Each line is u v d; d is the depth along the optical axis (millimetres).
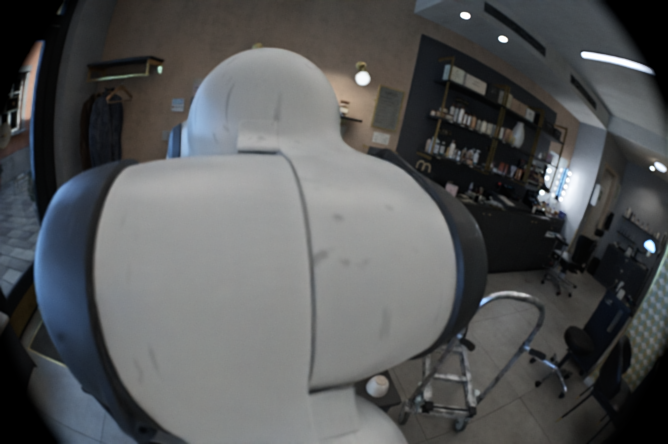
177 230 64
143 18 1406
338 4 1815
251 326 66
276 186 81
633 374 898
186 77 1819
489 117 2619
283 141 121
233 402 67
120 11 1263
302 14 1804
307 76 130
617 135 2333
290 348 71
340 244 79
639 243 2818
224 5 1597
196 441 64
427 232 99
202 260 63
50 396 618
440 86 2348
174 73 1769
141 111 1822
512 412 1289
